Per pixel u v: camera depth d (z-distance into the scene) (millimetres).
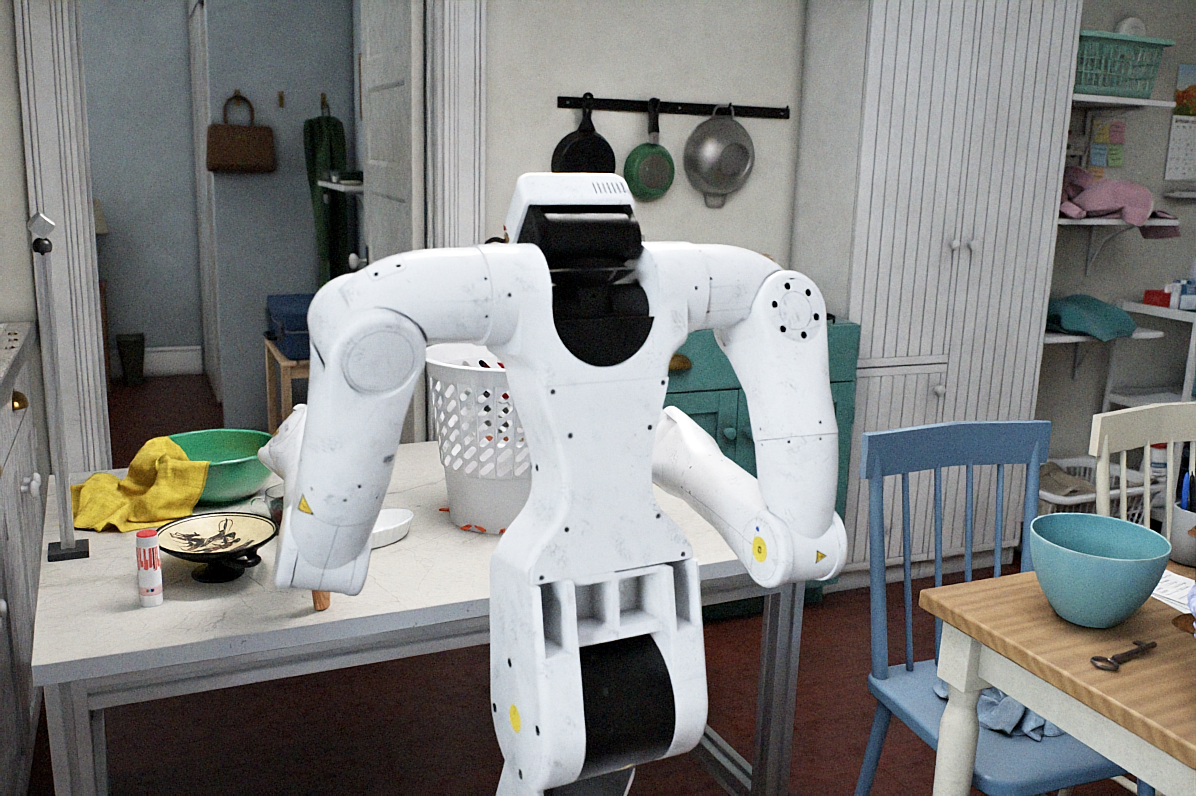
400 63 3174
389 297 1005
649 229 3288
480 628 1624
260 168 4787
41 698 2452
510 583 1127
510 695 1154
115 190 6021
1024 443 2021
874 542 1923
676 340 1140
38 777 2326
